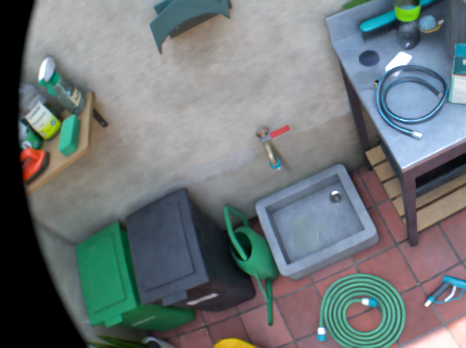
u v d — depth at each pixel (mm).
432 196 1469
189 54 803
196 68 848
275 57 988
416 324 1359
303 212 1561
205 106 960
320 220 1546
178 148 1004
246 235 1416
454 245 1551
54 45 493
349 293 1417
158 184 1053
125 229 1090
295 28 953
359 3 1003
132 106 783
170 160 1016
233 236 1201
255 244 1283
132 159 902
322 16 974
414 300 1415
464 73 838
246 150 1209
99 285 822
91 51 589
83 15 517
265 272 1315
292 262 1434
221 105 996
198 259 960
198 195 1230
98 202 903
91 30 557
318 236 1506
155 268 910
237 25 835
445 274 1480
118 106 748
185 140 1001
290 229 1514
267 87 1055
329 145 1465
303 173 1518
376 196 1661
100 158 805
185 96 887
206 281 927
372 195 1663
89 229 945
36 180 493
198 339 1209
